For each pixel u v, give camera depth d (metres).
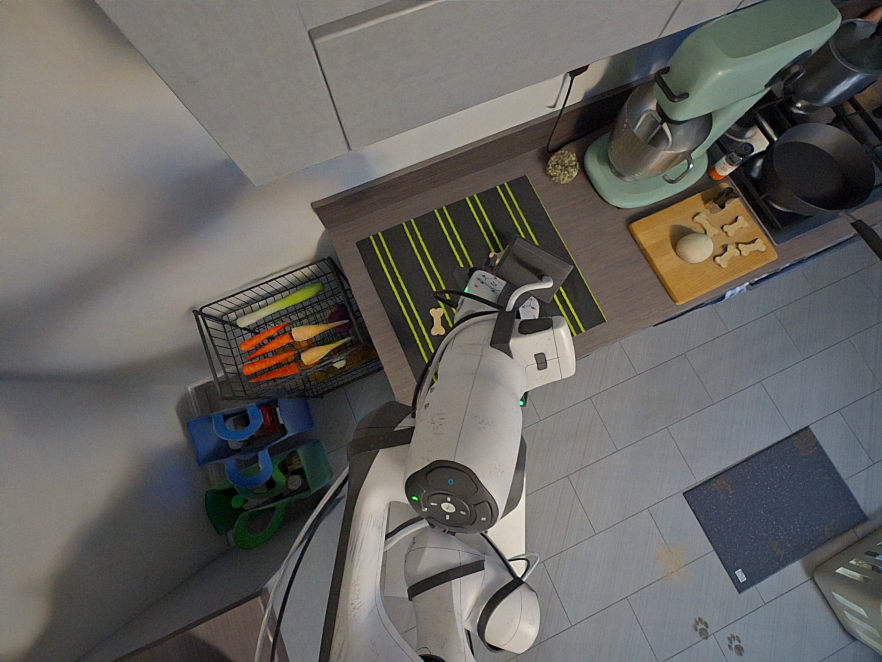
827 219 0.871
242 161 0.251
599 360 1.714
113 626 0.915
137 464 1.176
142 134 0.485
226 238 0.759
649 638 1.469
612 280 0.838
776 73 0.615
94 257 0.654
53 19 0.348
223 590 0.840
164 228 0.660
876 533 1.545
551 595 1.499
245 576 0.876
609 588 1.507
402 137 0.698
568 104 0.823
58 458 0.954
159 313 0.925
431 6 0.206
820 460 1.617
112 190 0.544
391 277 0.834
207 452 1.387
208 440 1.416
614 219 0.872
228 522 1.351
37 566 0.818
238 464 1.599
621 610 1.489
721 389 1.690
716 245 0.840
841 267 1.829
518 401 0.265
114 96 0.430
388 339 0.804
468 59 0.250
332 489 0.372
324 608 0.949
